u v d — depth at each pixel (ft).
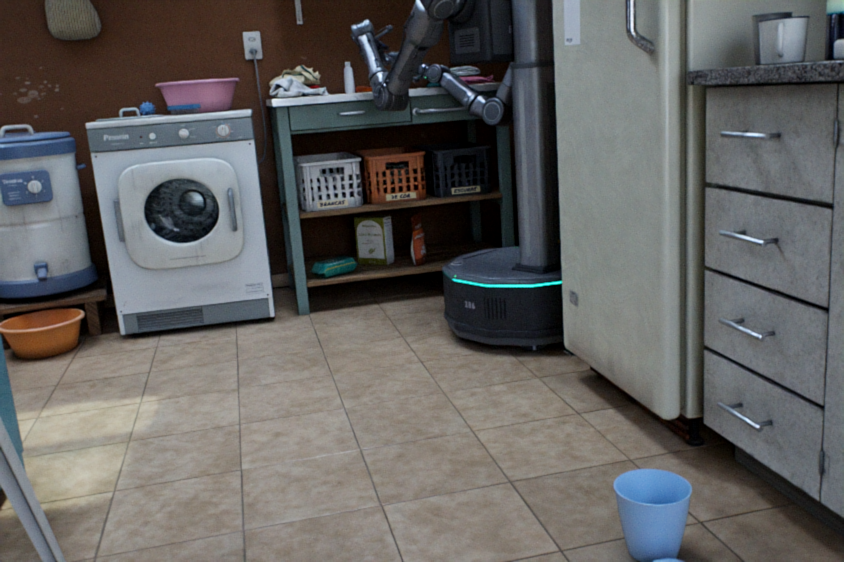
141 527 5.792
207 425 7.531
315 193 10.940
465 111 11.019
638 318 6.364
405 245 13.099
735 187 5.365
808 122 4.527
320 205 10.990
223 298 10.613
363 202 11.477
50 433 7.615
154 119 9.974
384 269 11.463
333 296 11.964
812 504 5.295
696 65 5.624
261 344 9.889
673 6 5.497
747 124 5.063
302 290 10.994
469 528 5.462
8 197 10.121
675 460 6.199
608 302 6.865
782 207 4.832
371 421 7.346
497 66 12.839
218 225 10.281
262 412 7.748
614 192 6.505
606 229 6.731
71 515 6.035
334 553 5.284
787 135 4.711
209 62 11.845
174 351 9.865
